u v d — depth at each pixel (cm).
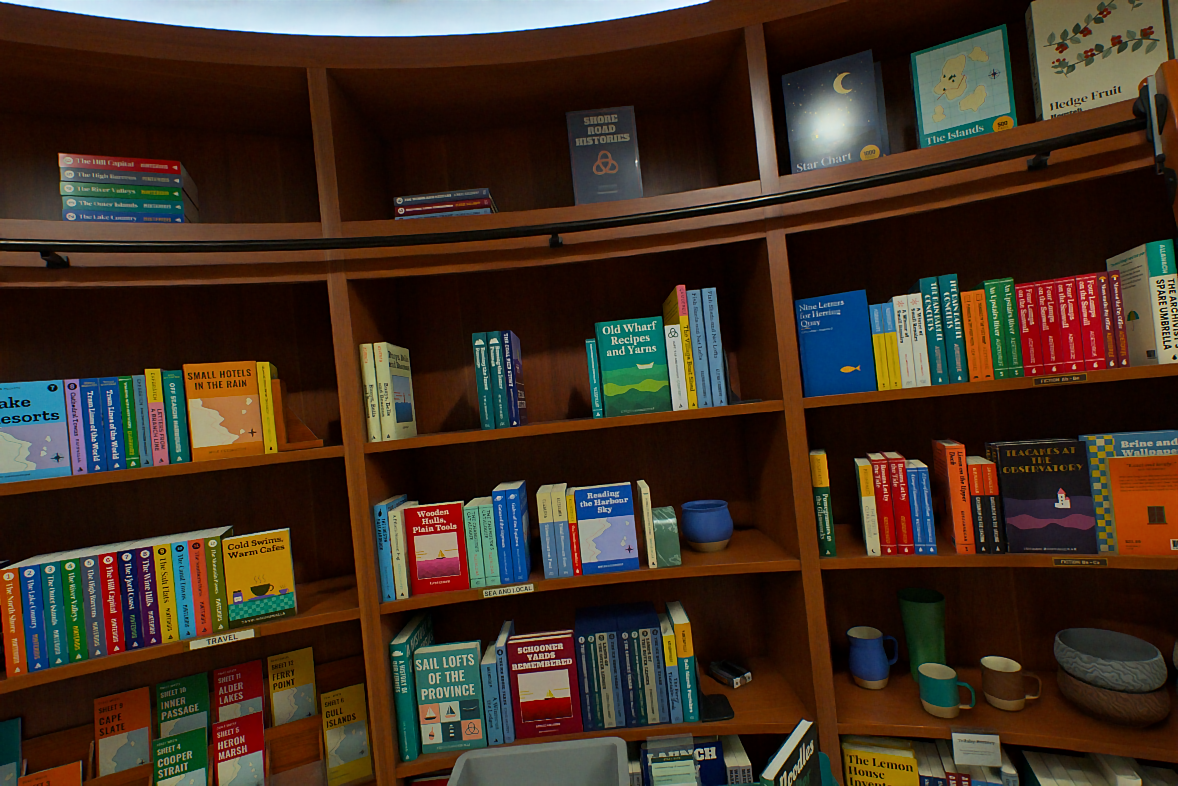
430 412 161.6
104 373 136.5
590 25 132.4
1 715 126.0
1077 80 112.1
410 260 129.7
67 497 132.5
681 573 131.1
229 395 122.4
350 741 146.4
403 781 130.1
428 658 131.1
